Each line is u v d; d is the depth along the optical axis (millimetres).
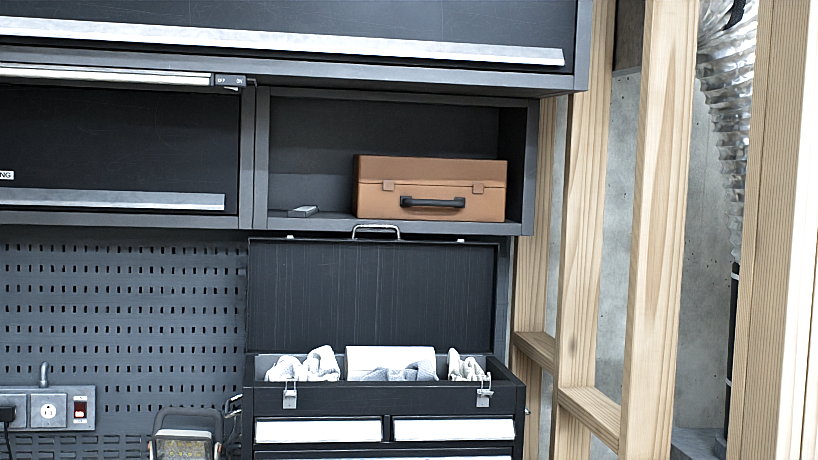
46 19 1649
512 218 2254
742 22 1950
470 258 2171
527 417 2473
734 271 2155
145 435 2271
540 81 1814
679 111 1634
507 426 1887
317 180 2343
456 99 2120
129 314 2237
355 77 1755
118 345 2240
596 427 1829
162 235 2232
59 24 1647
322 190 2348
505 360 2487
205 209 2024
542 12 1803
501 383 1912
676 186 1647
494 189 2169
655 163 1636
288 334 2118
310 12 1731
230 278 2268
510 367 2464
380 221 2118
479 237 2361
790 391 1189
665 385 1680
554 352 2200
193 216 2049
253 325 2103
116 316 2233
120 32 1657
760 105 1252
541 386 2472
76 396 2194
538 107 2152
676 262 1661
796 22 1172
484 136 2403
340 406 1842
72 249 2201
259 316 2104
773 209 1214
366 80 1783
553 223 2472
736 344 1300
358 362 2016
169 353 2262
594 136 2030
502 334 2396
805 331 1184
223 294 2269
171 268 2243
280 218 2080
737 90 2010
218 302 2269
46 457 2232
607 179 2485
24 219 1992
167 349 2260
